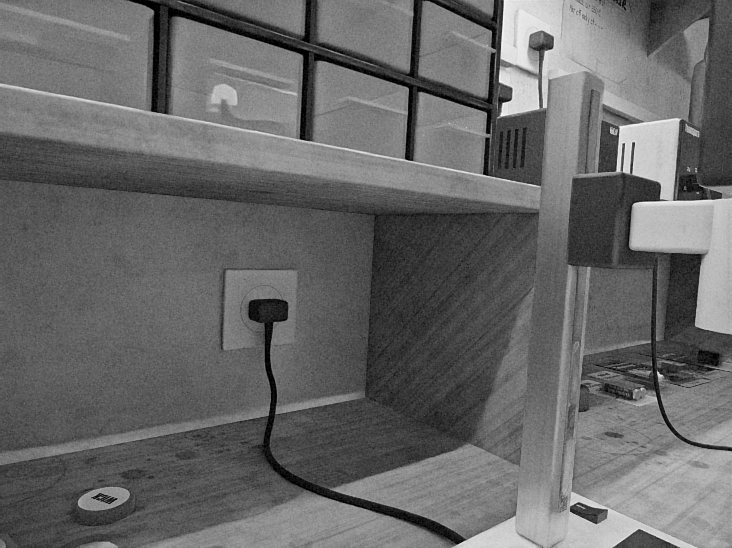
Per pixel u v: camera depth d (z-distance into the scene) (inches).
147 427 18.71
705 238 9.04
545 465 11.72
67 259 16.66
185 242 19.03
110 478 15.40
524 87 31.09
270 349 21.65
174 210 18.68
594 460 18.71
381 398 24.01
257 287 20.61
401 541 12.98
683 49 45.14
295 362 22.48
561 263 11.43
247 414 21.22
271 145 10.26
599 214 10.24
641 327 44.24
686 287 45.77
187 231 19.05
